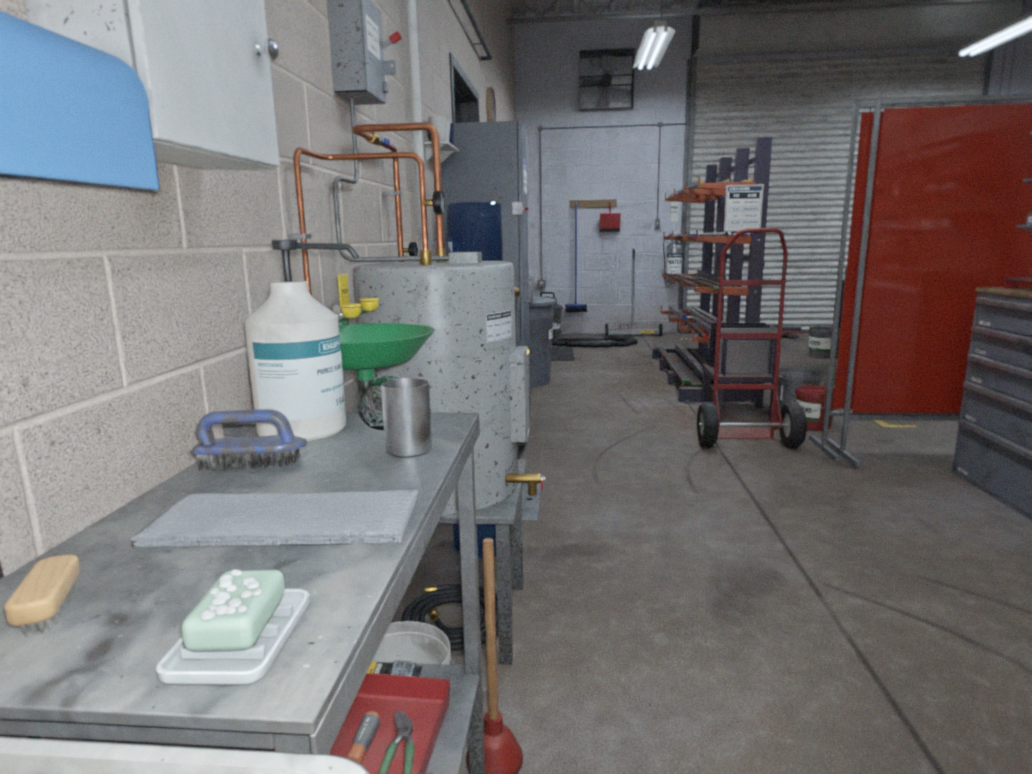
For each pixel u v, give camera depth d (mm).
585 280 7917
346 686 520
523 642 1944
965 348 3332
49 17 804
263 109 1110
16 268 793
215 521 758
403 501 802
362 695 1271
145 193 1032
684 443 3761
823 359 6147
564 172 7651
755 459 3473
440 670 1346
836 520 2723
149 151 810
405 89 2633
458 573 2351
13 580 653
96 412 927
